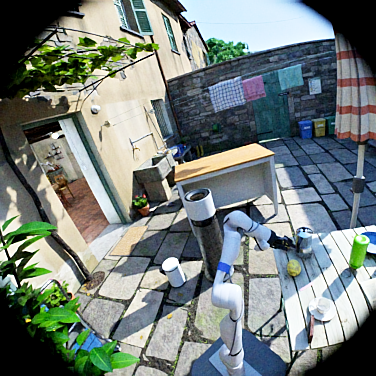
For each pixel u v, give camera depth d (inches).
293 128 215.84
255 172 104.03
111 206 137.06
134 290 81.74
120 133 138.63
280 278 39.11
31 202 75.44
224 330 28.02
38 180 79.53
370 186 98.27
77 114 107.95
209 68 208.69
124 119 144.85
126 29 151.68
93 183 130.79
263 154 89.28
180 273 76.67
